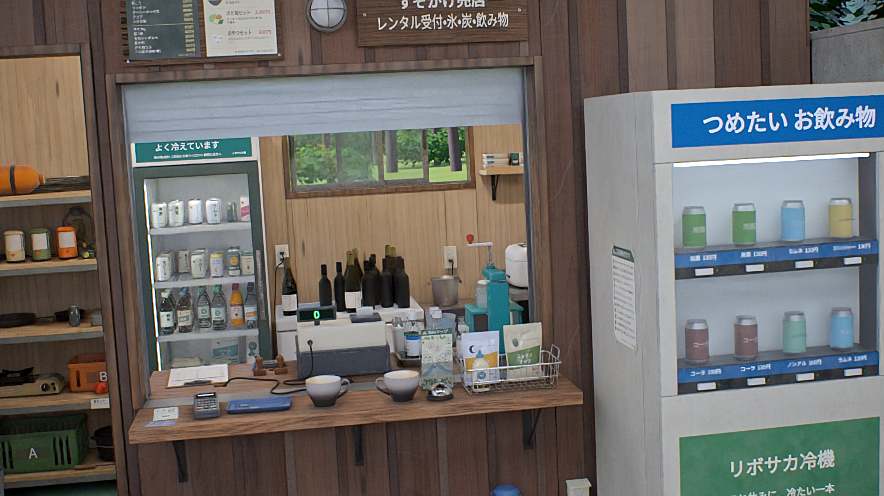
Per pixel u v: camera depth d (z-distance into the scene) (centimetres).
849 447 306.7
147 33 331.9
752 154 292.9
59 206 565.2
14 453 536.5
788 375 302.0
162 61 333.5
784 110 293.0
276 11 337.4
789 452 303.9
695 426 298.5
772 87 291.8
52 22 329.3
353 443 358.0
